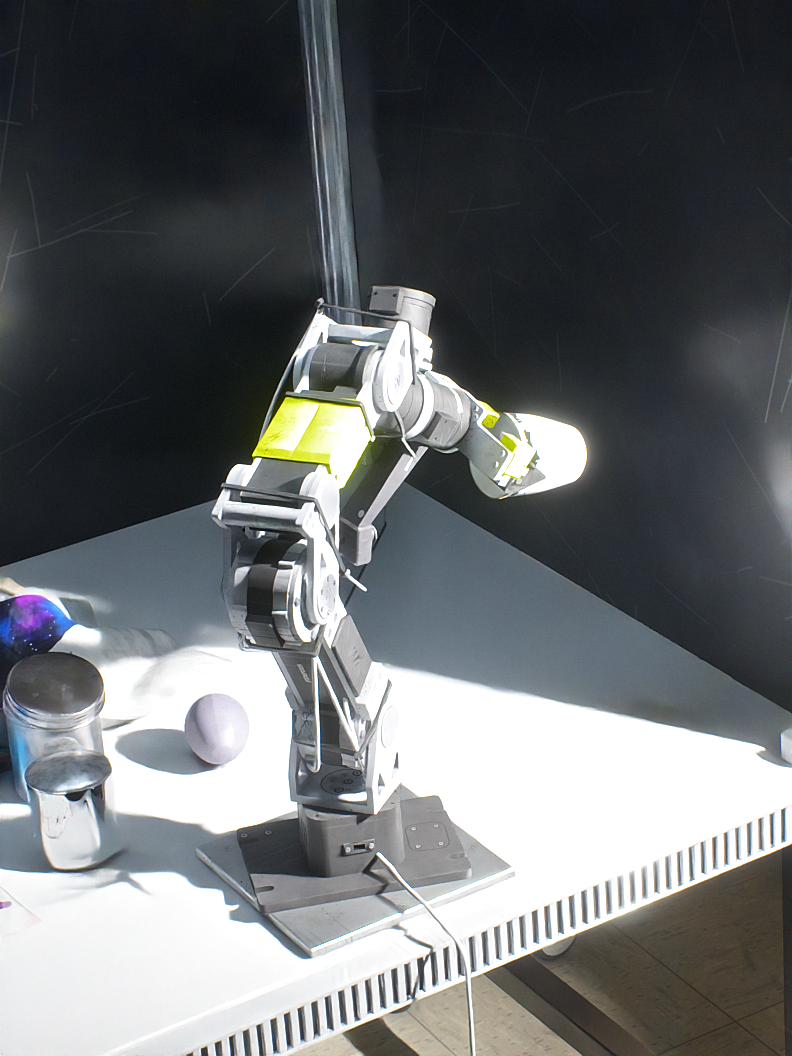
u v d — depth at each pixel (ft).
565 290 9.214
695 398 8.766
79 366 9.988
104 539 10.237
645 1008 11.536
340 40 9.980
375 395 7.701
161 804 8.578
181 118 9.870
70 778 8.194
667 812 8.352
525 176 9.221
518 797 8.480
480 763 8.669
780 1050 11.235
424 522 10.189
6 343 9.806
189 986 7.726
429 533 10.107
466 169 9.516
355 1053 11.394
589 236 9.006
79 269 9.859
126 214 9.883
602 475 9.345
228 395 10.355
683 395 8.817
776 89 7.998
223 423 10.384
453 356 9.945
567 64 8.836
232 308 10.239
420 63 9.571
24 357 9.861
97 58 9.625
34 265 9.762
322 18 9.944
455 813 8.423
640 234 8.764
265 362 10.391
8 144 9.559
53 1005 7.690
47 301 9.835
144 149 9.835
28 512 10.078
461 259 9.710
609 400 9.180
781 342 8.314
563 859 8.164
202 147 9.953
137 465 10.251
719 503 8.820
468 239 9.634
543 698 9.000
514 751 8.720
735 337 8.499
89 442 10.113
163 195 9.935
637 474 9.166
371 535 8.136
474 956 7.927
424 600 9.650
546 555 9.798
